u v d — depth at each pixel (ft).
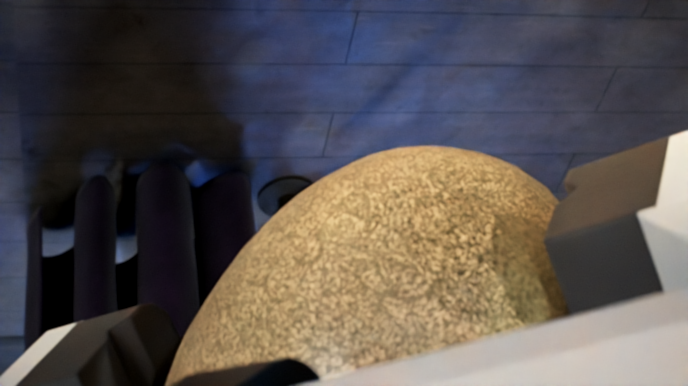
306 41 6.220
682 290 0.177
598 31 6.547
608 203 0.300
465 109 6.890
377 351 0.297
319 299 0.306
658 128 7.361
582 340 0.172
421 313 0.305
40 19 5.771
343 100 6.643
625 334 0.167
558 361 0.168
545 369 0.168
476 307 0.309
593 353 0.166
